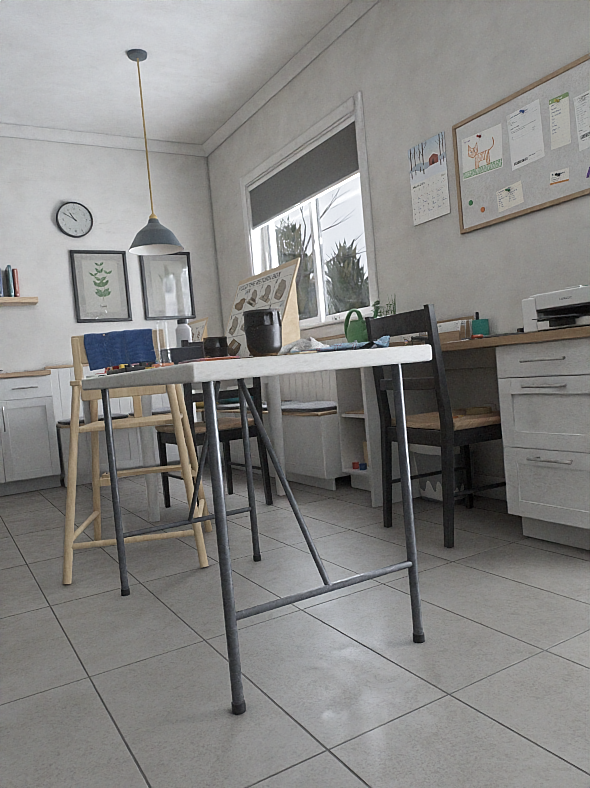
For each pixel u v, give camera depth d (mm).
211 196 5529
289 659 1524
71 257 4917
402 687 1347
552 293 2150
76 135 4932
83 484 4577
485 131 2833
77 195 4970
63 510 3658
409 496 1535
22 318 4756
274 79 4306
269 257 4949
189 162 5448
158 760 1165
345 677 1412
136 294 5200
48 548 2807
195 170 5475
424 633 1600
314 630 1678
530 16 2584
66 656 1654
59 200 4900
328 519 2879
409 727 1198
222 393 3161
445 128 3052
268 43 3855
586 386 1984
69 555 2268
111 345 2361
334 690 1359
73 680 1515
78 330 4962
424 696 1303
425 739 1156
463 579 1958
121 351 2373
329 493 3463
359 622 1704
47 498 4118
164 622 1827
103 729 1287
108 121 4783
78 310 4939
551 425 2123
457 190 3003
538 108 2585
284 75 4222
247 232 4964
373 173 3560
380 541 2452
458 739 1147
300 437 3723
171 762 1155
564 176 2512
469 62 2883
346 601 1863
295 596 1376
